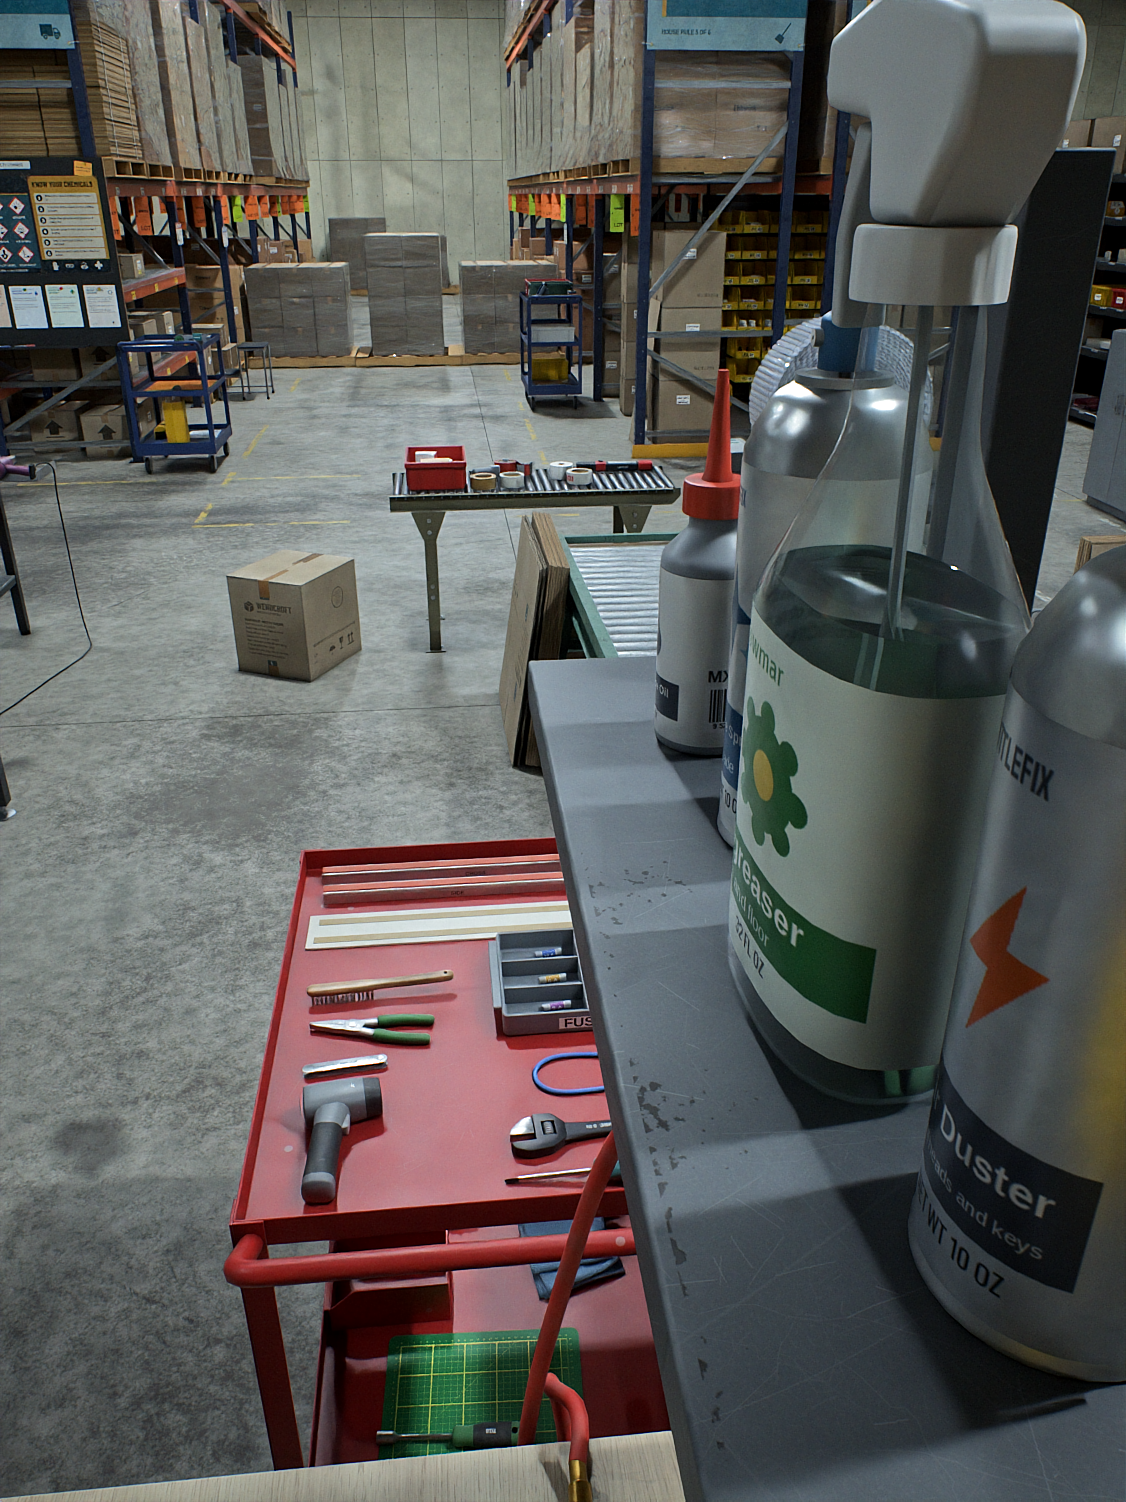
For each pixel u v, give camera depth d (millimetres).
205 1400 1940
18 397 10531
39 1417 1913
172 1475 1826
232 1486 921
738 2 7708
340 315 13259
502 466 5100
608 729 552
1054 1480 229
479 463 8661
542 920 1736
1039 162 239
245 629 4806
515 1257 1107
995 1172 240
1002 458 576
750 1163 305
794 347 4448
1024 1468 232
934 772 273
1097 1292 237
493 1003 1511
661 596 507
